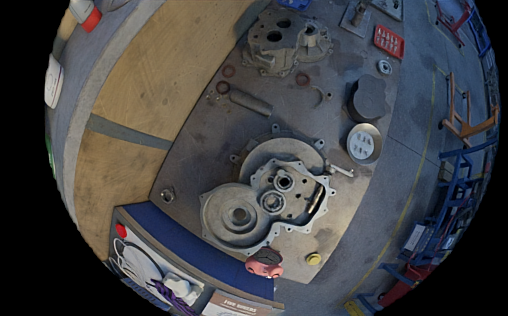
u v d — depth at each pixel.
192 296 0.285
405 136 1.427
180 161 0.618
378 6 0.816
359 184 0.590
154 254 0.336
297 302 0.969
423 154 1.367
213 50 0.630
